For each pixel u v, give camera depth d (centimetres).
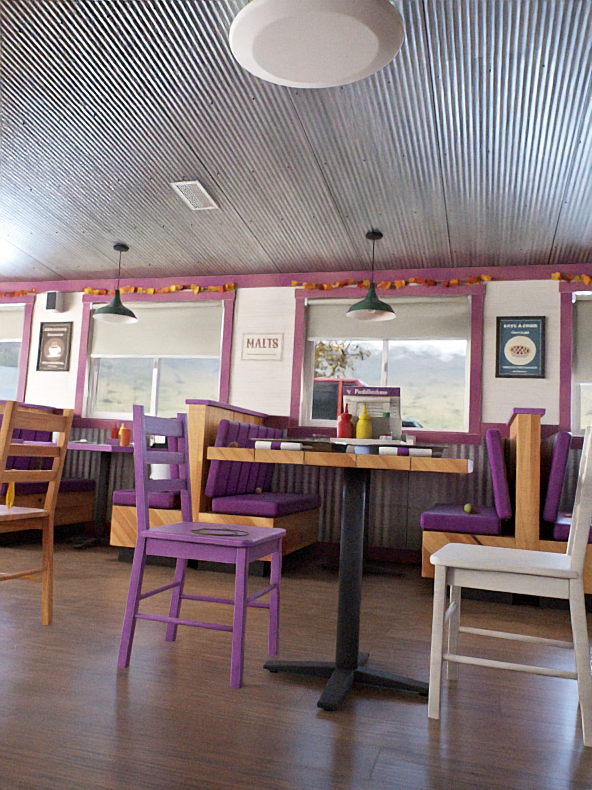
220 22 275.7
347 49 270.1
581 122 319.4
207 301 556.6
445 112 320.8
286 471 515.4
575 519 212.3
